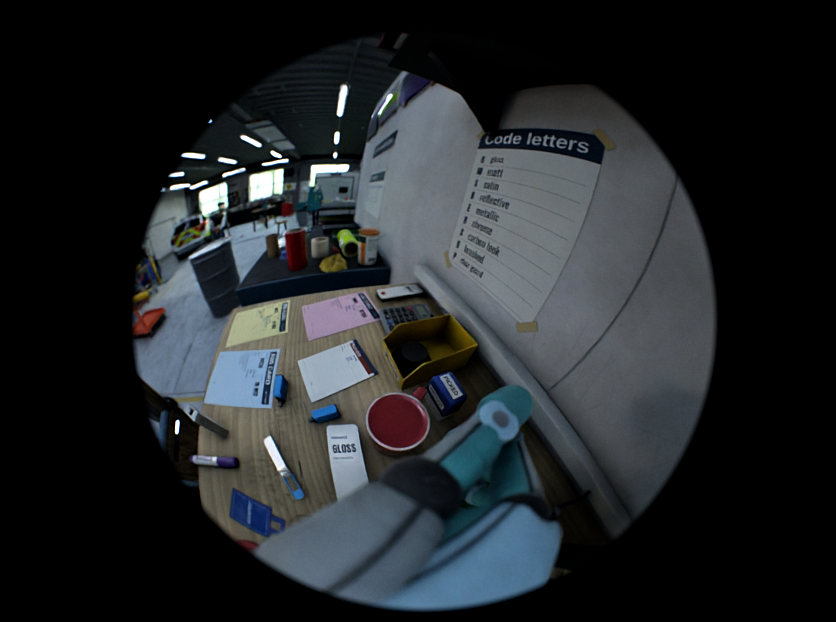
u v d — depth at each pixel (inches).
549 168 6.72
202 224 74.92
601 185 4.33
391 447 6.33
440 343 17.25
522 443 2.06
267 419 7.54
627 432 4.15
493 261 13.72
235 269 48.72
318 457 7.21
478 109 6.49
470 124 10.08
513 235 11.36
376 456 8.46
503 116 6.95
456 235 17.03
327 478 6.35
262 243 119.57
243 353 10.21
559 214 7.64
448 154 14.43
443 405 9.88
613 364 6.01
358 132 136.03
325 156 232.70
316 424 8.87
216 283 37.95
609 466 4.40
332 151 218.75
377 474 7.52
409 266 27.92
